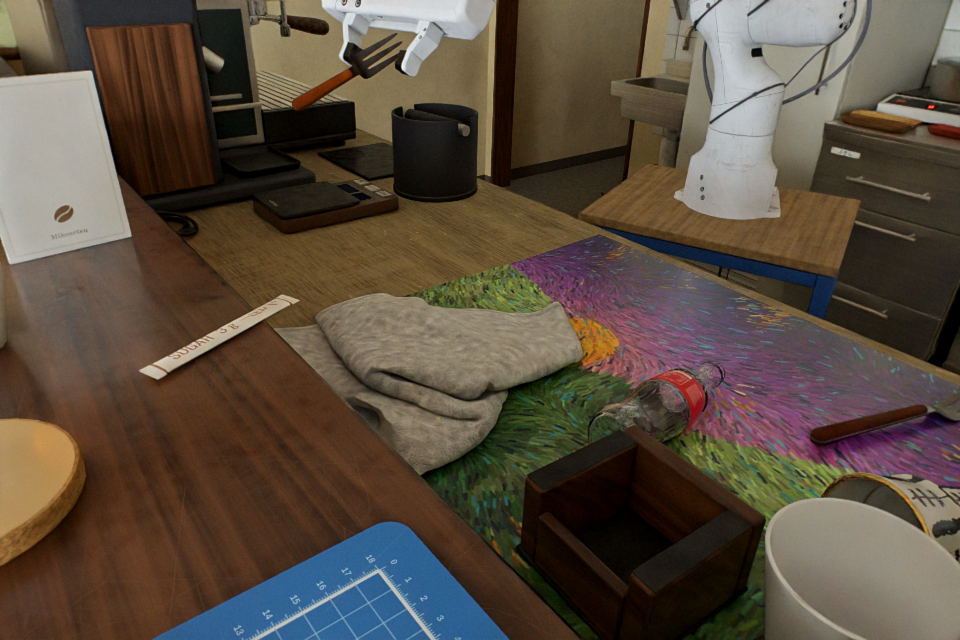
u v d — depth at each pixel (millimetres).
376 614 232
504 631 230
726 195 1164
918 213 1673
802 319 768
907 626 356
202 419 327
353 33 689
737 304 799
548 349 647
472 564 255
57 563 250
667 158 2671
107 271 469
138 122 934
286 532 266
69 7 854
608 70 4261
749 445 569
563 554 416
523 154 4096
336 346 642
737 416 605
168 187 992
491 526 483
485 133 3853
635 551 461
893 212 1717
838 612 388
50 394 342
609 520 485
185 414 331
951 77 1772
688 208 1218
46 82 451
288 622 228
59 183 477
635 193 1285
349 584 242
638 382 648
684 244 1108
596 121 4376
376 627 227
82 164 483
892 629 365
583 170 4336
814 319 772
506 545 468
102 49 875
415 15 624
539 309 775
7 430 298
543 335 671
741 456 556
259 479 292
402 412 548
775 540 363
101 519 270
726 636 410
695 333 735
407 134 1052
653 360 685
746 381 655
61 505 266
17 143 452
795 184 1952
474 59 3610
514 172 4106
